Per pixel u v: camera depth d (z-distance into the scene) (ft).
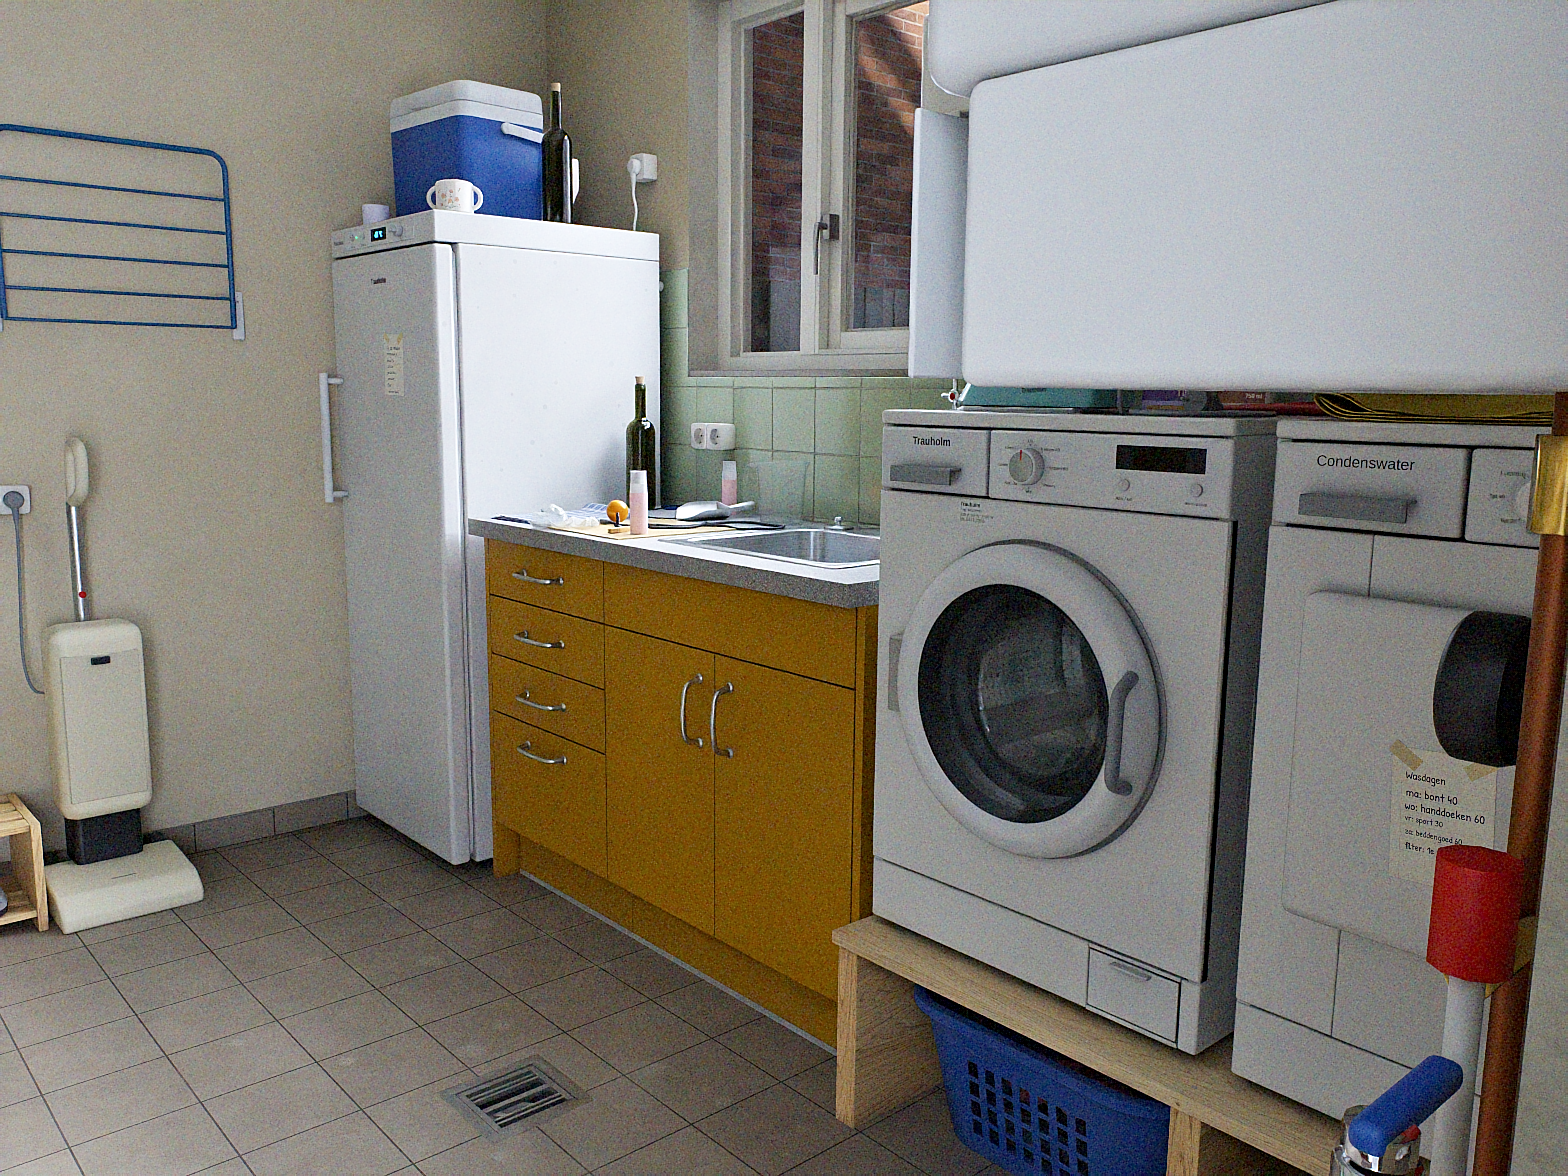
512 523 9.398
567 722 9.192
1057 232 1.688
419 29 11.181
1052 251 1.697
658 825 8.427
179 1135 6.721
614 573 8.530
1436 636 4.342
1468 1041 1.437
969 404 6.461
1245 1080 5.316
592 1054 7.585
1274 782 4.995
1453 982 1.441
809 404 9.704
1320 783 4.708
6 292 9.356
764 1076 7.362
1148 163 1.576
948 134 1.914
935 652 6.189
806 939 7.375
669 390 11.044
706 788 7.976
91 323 9.656
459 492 9.843
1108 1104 5.728
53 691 9.401
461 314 9.627
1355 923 4.659
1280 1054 5.098
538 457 10.226
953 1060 6.578
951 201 1.937
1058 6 1.652
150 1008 8.084
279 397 10.773
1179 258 1.557
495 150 10.219
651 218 11.025
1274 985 5.081
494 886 10.122
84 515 9.892
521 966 8.728
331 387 11.059
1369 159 1.375
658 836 8.440
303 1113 6.937
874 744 6.917
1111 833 5.550
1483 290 1.302
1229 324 1.516
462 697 10.042
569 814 9.300
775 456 10.064
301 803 11.332
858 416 9.316
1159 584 5.299
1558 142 1.238
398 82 11.114
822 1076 7.369
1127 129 1.594
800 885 7.368
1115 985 5.675
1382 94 1.358
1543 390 1.291
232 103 10.230
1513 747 1.862
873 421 9.204
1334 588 4.735
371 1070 7.380
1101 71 1.614
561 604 9.093
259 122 10.388
